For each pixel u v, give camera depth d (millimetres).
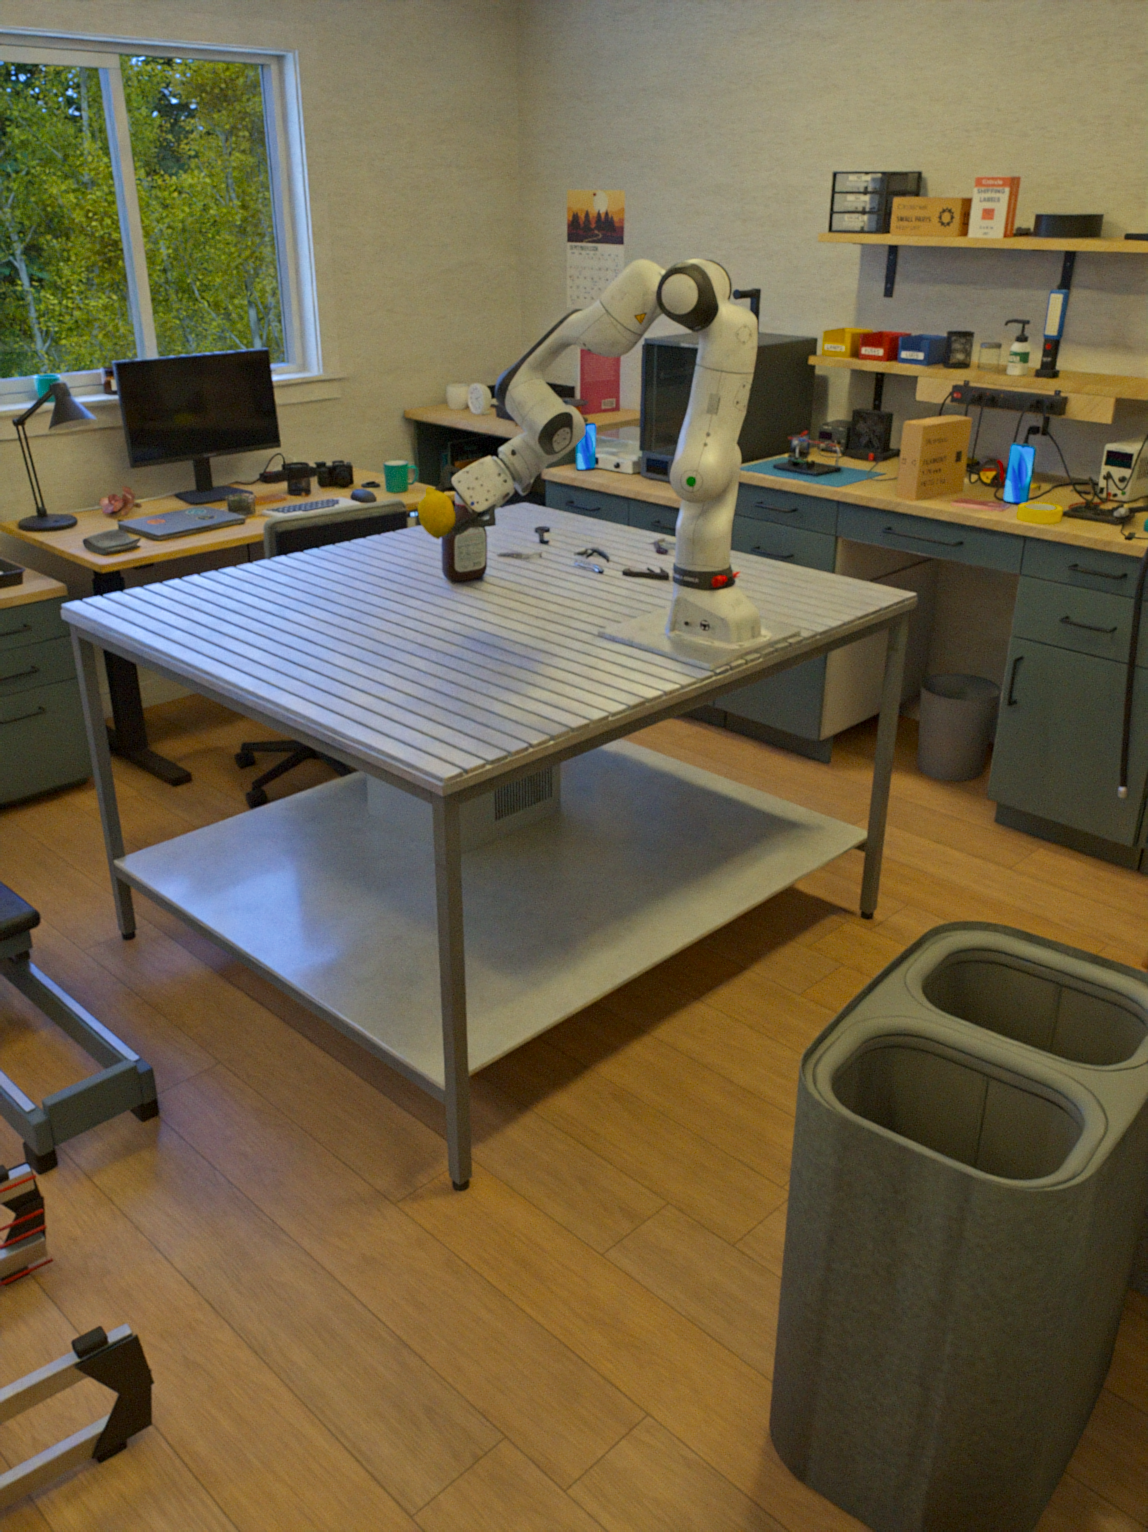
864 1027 1823
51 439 4161
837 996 3023
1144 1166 1804
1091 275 3737
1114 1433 1985
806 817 3355
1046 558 3416
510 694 2409
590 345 2527
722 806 3412
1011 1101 1777
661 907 2940
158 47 4140
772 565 3213
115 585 4007
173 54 4179
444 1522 1850
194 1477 1914
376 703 2367
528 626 2774
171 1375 2074
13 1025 2919
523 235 5235
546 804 3338
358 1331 2150
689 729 4480
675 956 3175
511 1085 2725
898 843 3716
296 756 4006
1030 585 3469
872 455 4124
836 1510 1868
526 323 5363
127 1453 1950
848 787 4056
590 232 4984
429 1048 2465
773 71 4257
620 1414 2008
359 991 2636
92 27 3888
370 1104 2670
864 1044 1814
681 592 2636
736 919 3334
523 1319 2171
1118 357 3749
